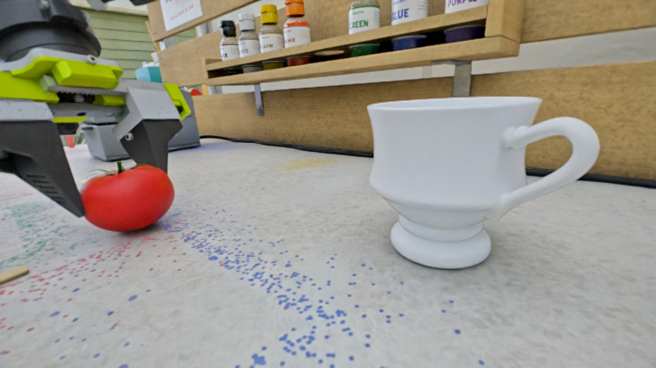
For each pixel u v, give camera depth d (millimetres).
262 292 143
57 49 198
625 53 388
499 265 153
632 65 243
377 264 160
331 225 210
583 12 254
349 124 450
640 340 105
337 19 416
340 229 203
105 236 214
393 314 124
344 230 201
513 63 469
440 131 120
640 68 241
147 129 240
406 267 156
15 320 134
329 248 179
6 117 164
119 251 190
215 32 616
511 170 128
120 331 124
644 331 109
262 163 415
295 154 463
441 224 143
